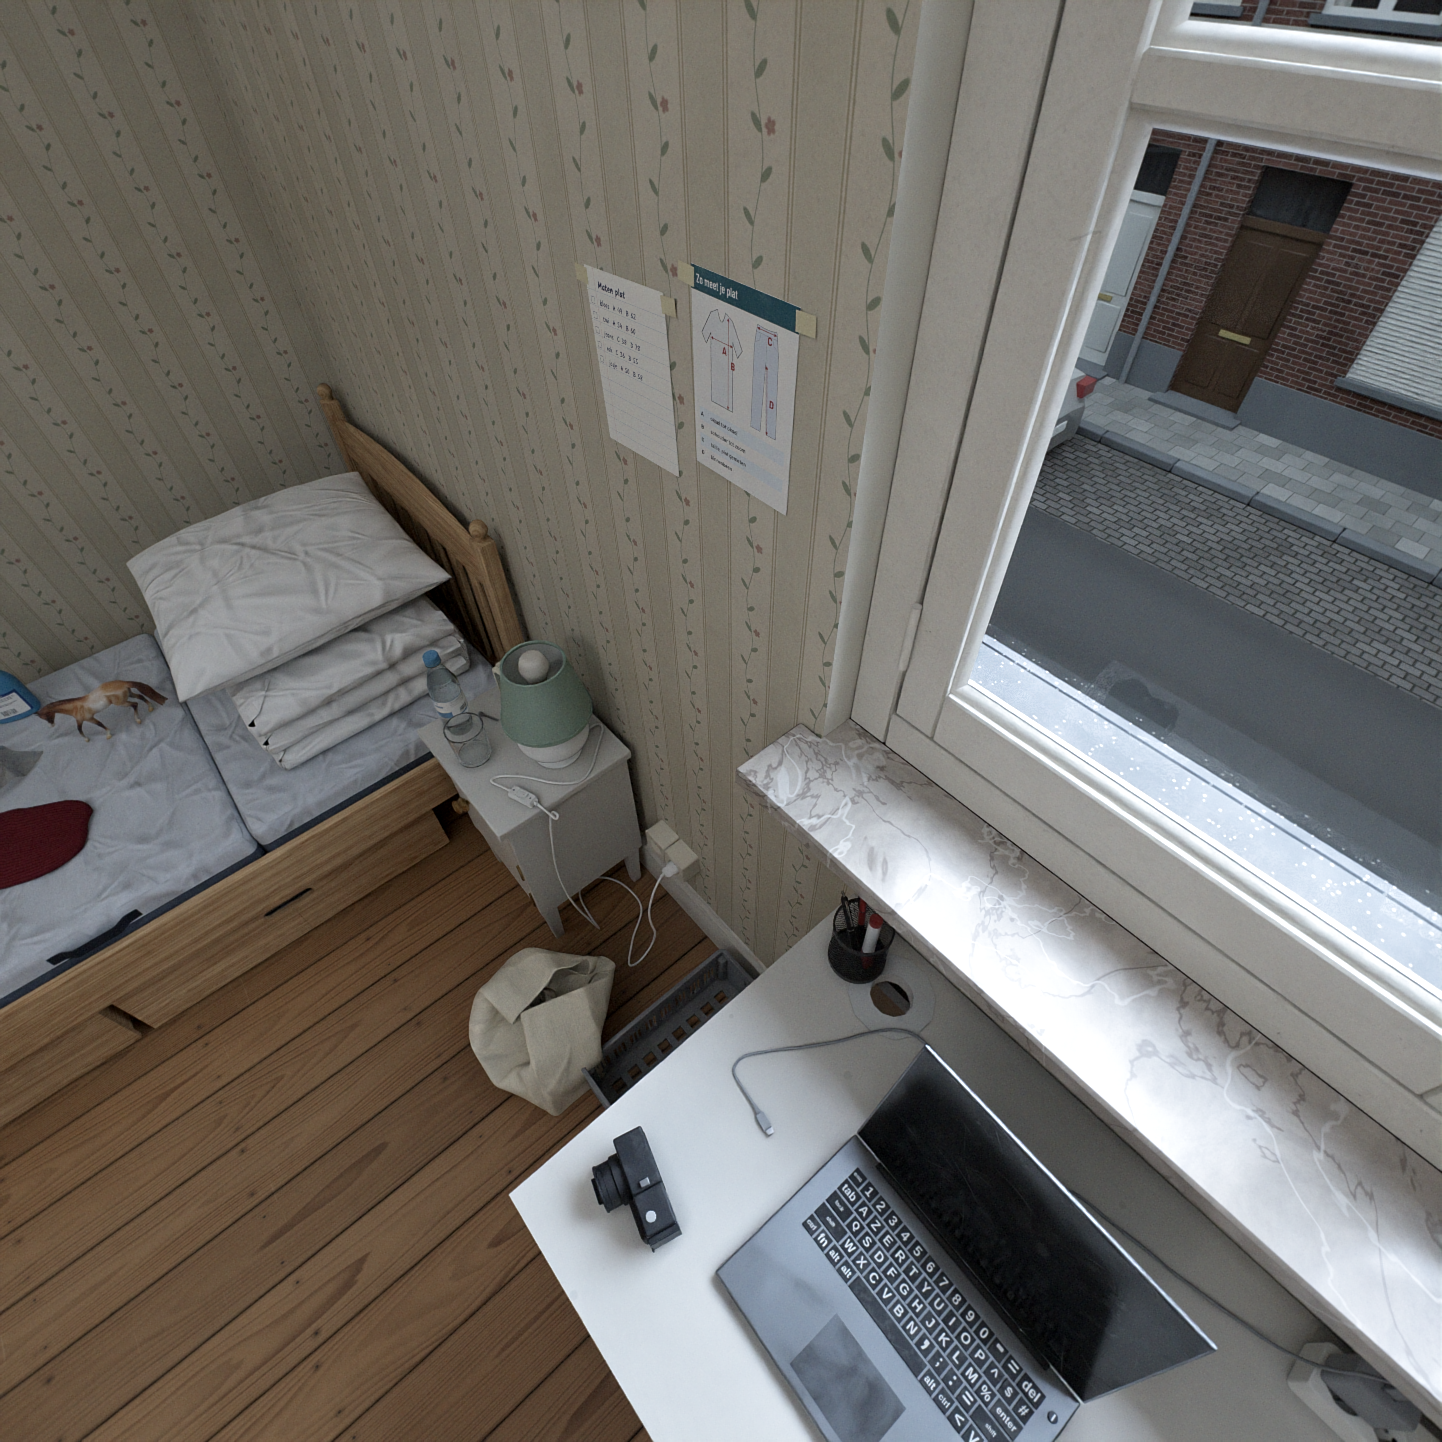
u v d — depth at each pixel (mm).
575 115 717
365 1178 1513
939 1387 731
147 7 1406
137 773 1674
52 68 1371
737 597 945
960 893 807
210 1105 1611
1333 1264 579
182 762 1693
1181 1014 715
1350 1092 651
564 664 1356
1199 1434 710
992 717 786
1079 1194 851
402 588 1641
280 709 1557
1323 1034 644
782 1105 924
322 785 1641
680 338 770
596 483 1089
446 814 2112
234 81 1418
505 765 1532
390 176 1100
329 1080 1642
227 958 1733
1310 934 618
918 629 792
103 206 1530
